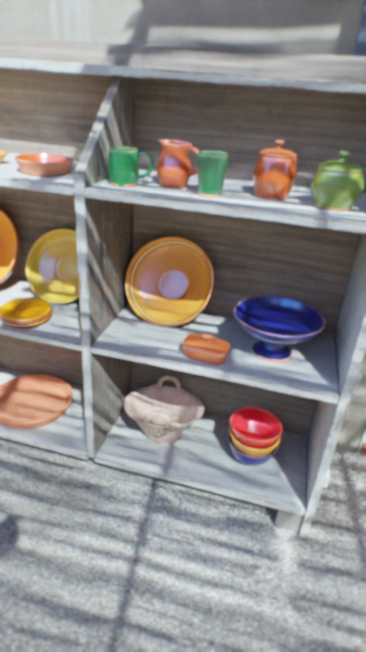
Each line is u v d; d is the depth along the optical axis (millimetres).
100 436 1329
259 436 1324
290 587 1108
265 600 1073
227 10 1057
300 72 1006
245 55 1018
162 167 967
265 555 1179
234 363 1097
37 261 1360
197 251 1241
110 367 1305
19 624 994
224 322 1283
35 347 1584
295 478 1283
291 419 1439
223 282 1285
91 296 1078
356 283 1067
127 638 983
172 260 1280
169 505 1298
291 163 914
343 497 1365
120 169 942
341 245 1153
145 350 1124
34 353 1599
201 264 1251
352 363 954
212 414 1508
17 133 1244
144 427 1324
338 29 1019
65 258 1361
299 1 1014
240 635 1003
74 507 1272
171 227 1251
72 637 978
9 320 1161
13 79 1179
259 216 868
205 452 1351
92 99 1150
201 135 1121
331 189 868
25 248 1408
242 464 1317
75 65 995
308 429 1439
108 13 1125
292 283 1233
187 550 1177
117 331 1199
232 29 1072
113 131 1030
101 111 986
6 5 1178
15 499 1283
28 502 1276
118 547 1172
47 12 1160
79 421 1436
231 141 1109
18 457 1422
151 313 1272
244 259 1238
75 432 1391
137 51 1072
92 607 1036
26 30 1193
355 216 870
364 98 997
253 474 1286
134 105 1124
